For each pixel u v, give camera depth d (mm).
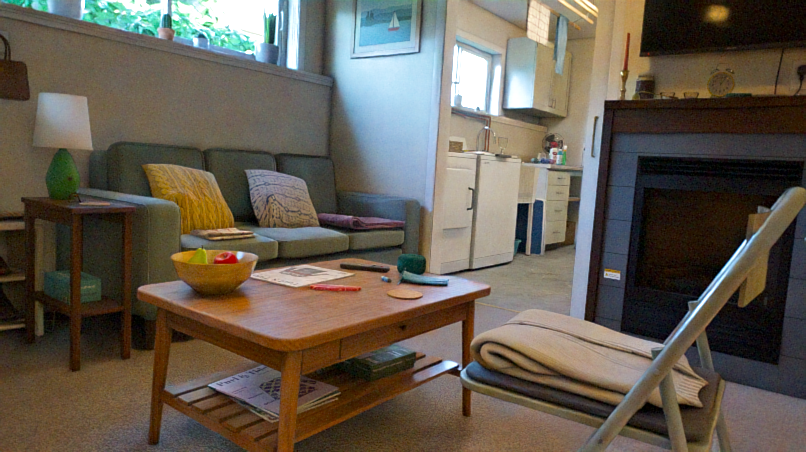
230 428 1311
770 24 2227
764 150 2177
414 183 3558
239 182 3079
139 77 2887
